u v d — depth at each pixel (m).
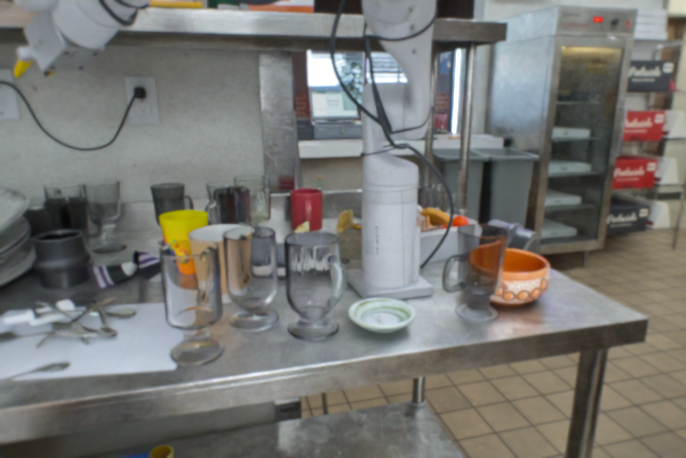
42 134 1.157
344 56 7.387
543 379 2.112
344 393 2.017
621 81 3.087
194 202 1.245
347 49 1.264
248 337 0.678
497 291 0.757
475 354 0.667
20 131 1.143
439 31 1.005
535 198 3.175
